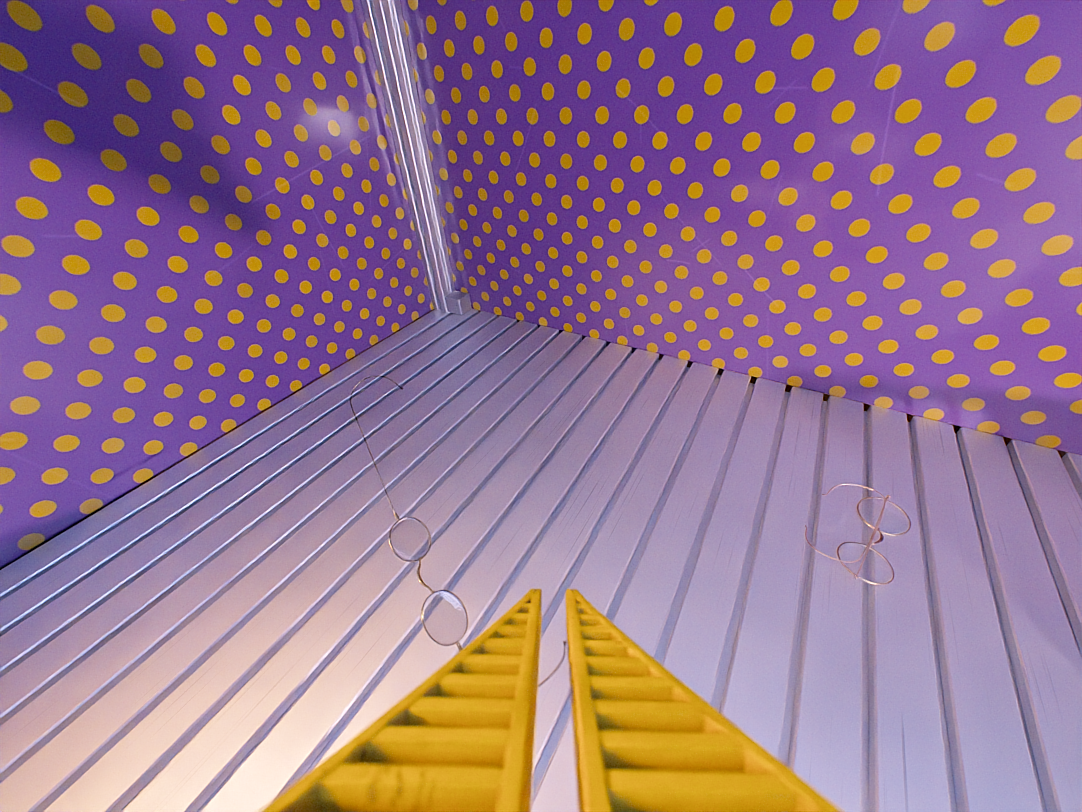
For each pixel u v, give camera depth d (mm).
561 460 531
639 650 100
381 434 589
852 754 294
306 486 529
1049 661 332
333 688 343
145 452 532
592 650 103
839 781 284
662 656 360
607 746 67
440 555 434
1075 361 451
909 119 413
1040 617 358
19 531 455
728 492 478
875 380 564
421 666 353
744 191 519
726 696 325
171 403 541
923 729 303
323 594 408
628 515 461
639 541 440
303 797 57
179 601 410
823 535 430
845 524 438
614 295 697
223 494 516
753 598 383
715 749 67
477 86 617
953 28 369
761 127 476
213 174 509
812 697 322
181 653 371
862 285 511
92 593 421
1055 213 399
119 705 342
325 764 62
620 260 656
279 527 473
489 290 838
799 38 421
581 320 762
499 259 780
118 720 334
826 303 542
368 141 666
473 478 515
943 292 475
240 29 491
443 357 743
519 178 666
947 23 369
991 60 368
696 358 684
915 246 465
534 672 92
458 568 423
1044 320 445
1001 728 301
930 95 398
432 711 77
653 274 641
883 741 299
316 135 597
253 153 538
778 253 538
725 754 66
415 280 835
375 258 740
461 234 793
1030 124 377
